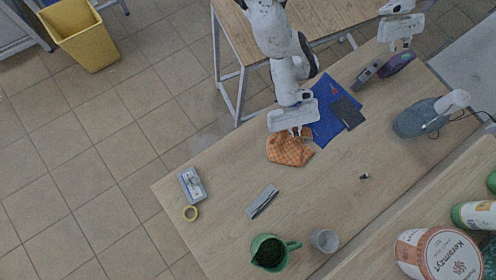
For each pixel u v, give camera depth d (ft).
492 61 4.076
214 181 3.300
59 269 5.412
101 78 6.615
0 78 6.444
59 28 5.961
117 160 6.089
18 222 5.602
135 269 5.501
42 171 5.916
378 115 3.697
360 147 3.549
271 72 3.115
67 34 6.185
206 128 6.437
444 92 3.868
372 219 3.297
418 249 1.399
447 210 1.717
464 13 7.959
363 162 3.494
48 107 6.324
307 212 3.270
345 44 7.367
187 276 5.527
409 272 1.511
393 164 3.513
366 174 3.254
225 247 3.099
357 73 3.860
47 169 5.941
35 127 6.174
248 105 6.674
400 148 3.582
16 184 5.806
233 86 6.791
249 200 3.264
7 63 6.561
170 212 3.166
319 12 4.077
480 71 4.011
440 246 1.381
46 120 6.236
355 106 3.698
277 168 3.397
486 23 4.274
